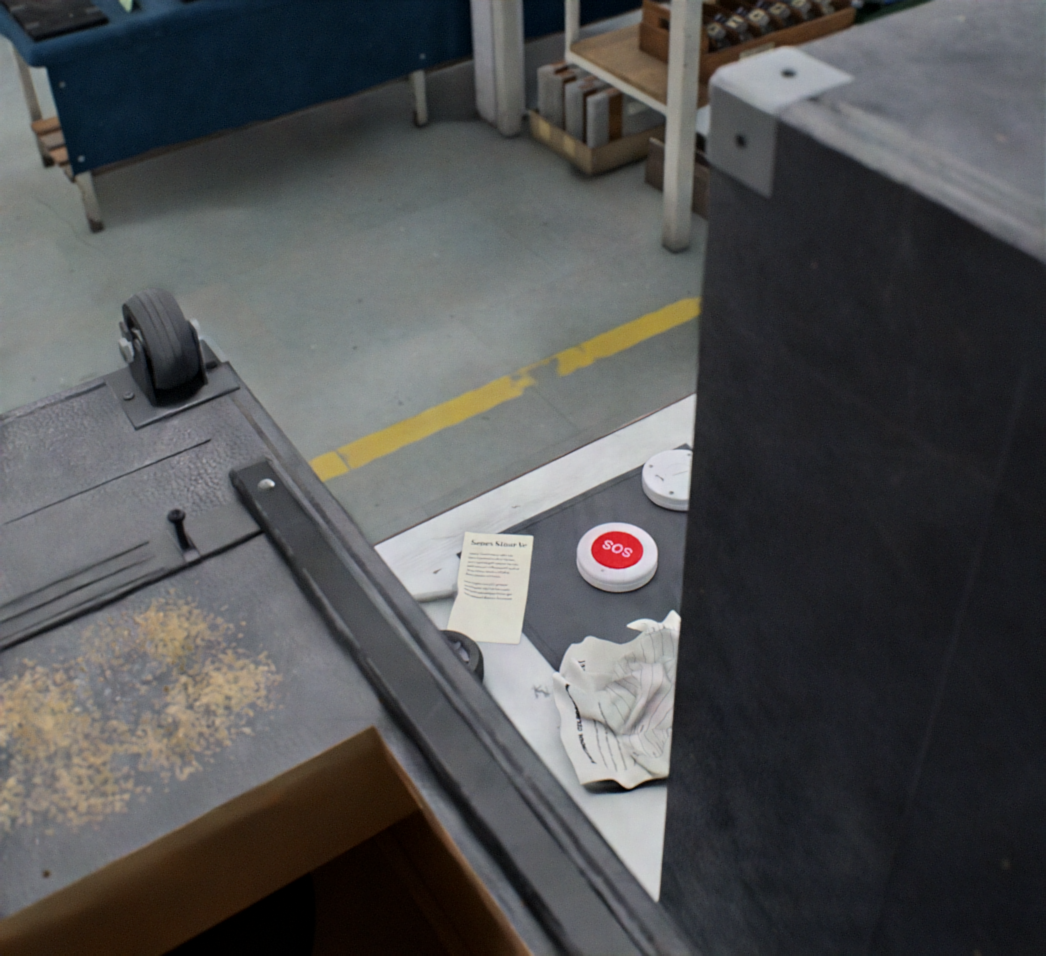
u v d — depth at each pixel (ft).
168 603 2.096
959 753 1.528
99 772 1.833
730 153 1.508
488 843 1.673
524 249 9.643
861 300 1.402
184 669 1.982
